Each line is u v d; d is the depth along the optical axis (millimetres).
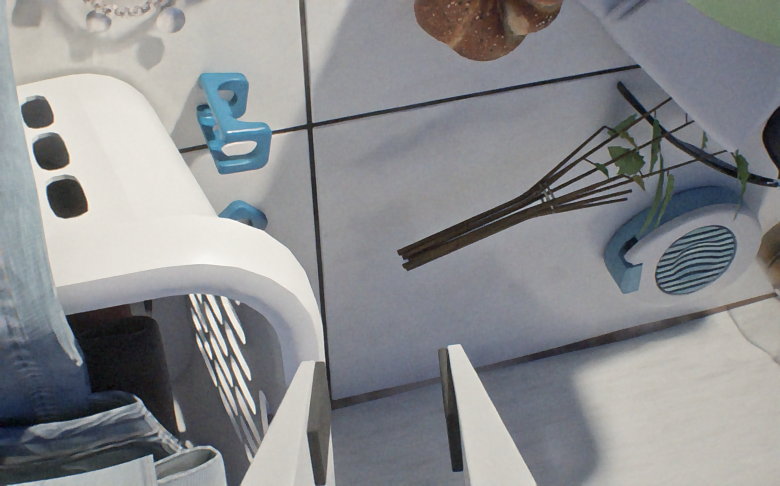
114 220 508
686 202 829
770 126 813
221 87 660
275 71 673
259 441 657
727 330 929
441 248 724
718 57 670
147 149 567
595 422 865
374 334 845
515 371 904
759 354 909
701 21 662
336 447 854
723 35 663
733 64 669
